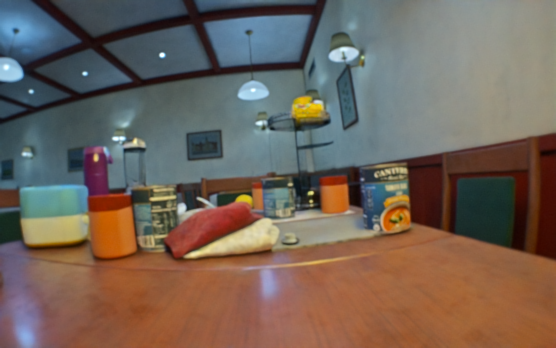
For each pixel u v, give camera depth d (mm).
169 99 4154
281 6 2569
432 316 133
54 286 202
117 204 343
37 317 132
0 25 1541
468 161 640
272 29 3095
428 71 1006
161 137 4112
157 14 2423
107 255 324
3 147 4040
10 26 1649
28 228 337
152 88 4163
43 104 4047
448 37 809
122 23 2418
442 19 812
